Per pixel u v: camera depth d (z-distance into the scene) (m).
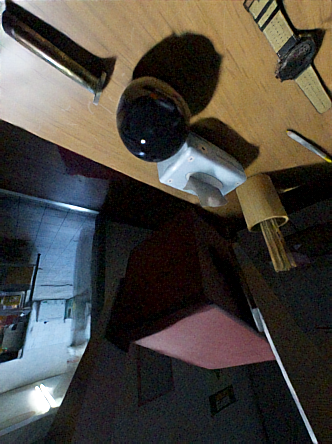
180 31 0.220
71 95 0.266
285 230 2.298
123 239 1.977
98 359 0.071
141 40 0.223
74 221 2.058
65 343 8.110
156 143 0.239
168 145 0.246
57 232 2.259
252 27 0.226
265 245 2.397
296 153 0.421
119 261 1.845
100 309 1.544
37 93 0.261
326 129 0.372
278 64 0.256
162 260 0.084
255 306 0.060
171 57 0.239
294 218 2.244
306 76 0.277
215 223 2.521
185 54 0.238
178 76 0.258
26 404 5.255
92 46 0.223
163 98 0.217
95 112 0.290
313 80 0.283
